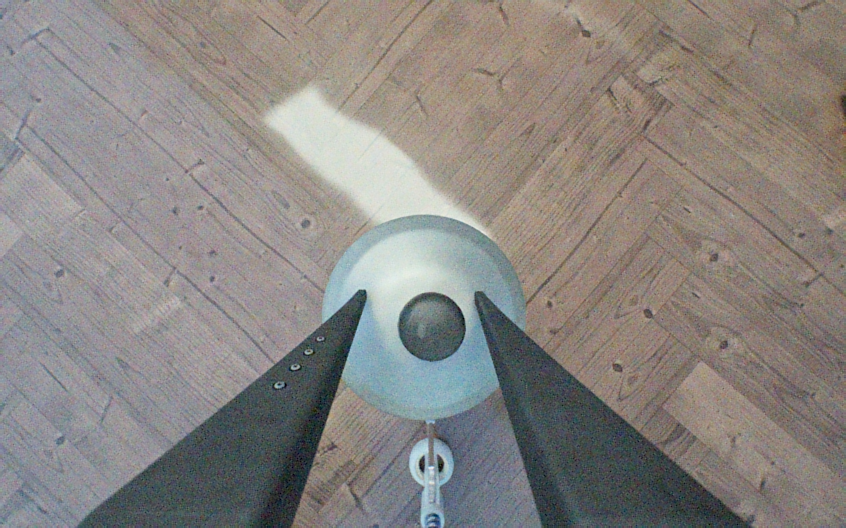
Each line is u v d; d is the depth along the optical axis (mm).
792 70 382
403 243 190
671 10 391
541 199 384
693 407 366
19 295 397
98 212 400
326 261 388
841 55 382
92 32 412
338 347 124
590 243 379
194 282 391
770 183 377
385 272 186
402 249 189
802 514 357
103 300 394
